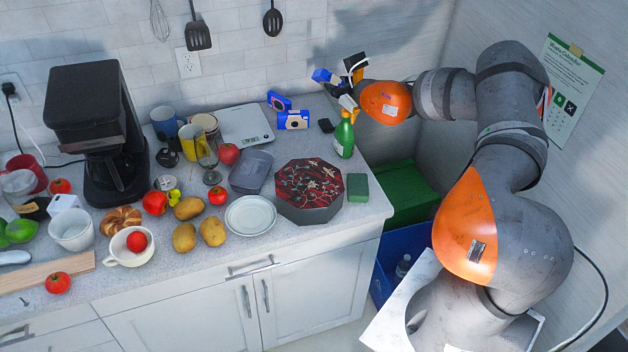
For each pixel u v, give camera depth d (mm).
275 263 1350
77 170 1431
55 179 1349
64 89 1171
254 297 1526
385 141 2127
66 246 1194
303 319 1807
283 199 1274
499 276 755
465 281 911
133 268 1201
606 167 1235
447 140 1956
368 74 1793
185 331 1545
